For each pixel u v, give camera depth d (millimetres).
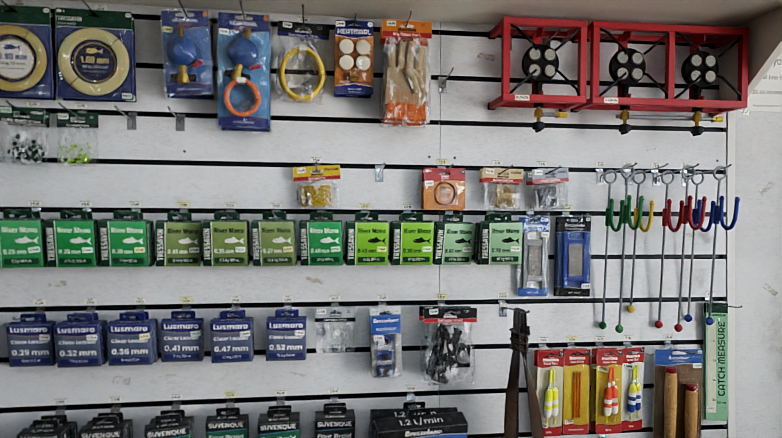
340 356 1395
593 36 1359
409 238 1335
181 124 1346
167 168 1343
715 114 1508
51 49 1279
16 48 1270
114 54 1295
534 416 1314
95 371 1321
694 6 1330
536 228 1443
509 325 1452
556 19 1346
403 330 1416
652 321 1503
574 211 1476
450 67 1434
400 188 1416
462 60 1438
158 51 1341
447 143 1432
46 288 1307
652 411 1502
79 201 1316
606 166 1488
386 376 1354
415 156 1421
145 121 1337
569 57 1475
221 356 1291
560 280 1436
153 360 1291
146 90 1337
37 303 1304
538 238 1445
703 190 1523
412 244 1339
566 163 1473
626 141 1495
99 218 1323
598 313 1483
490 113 1447
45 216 1308
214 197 1357
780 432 1572
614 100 1366
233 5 1329
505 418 1310
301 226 1300
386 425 1269
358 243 1322
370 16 1393
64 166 1313
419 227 1334
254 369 1368
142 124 1336
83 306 1330
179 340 1304
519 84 1323
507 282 1451
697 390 1476
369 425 1404
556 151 1470
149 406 1336
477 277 1441
